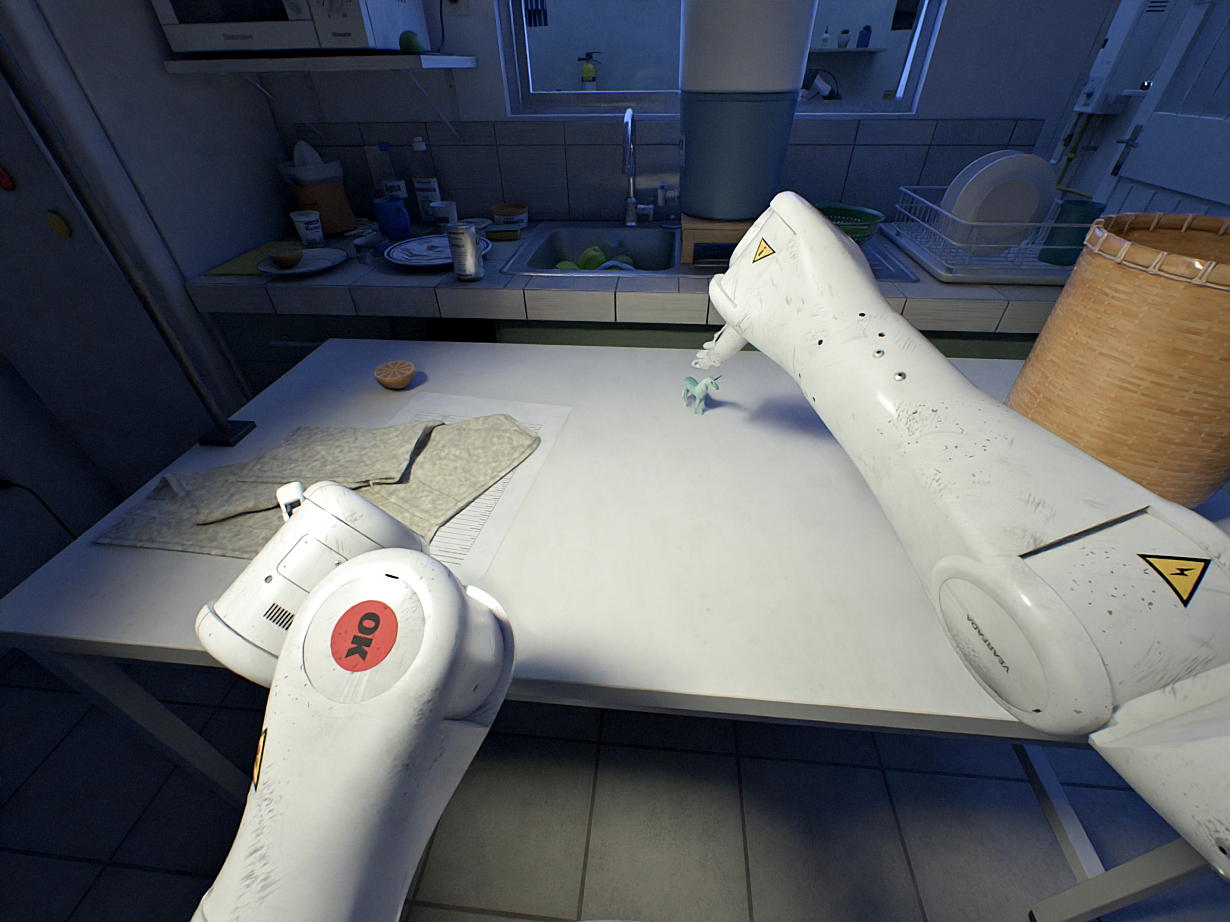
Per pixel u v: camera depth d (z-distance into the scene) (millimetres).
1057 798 921
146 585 592
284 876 188
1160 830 1059
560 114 1426
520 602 568
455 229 1061
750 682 492
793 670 501
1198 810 160
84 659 591
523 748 1206
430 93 1394
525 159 1465
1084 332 576
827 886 996
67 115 933
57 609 567
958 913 961
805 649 519
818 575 593
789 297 358
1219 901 967
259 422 864
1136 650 195
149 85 1073
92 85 967
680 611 556
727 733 1228
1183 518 210
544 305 1107
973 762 1169
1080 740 472
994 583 218
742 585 583
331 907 190
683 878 1009
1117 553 210
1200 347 496
